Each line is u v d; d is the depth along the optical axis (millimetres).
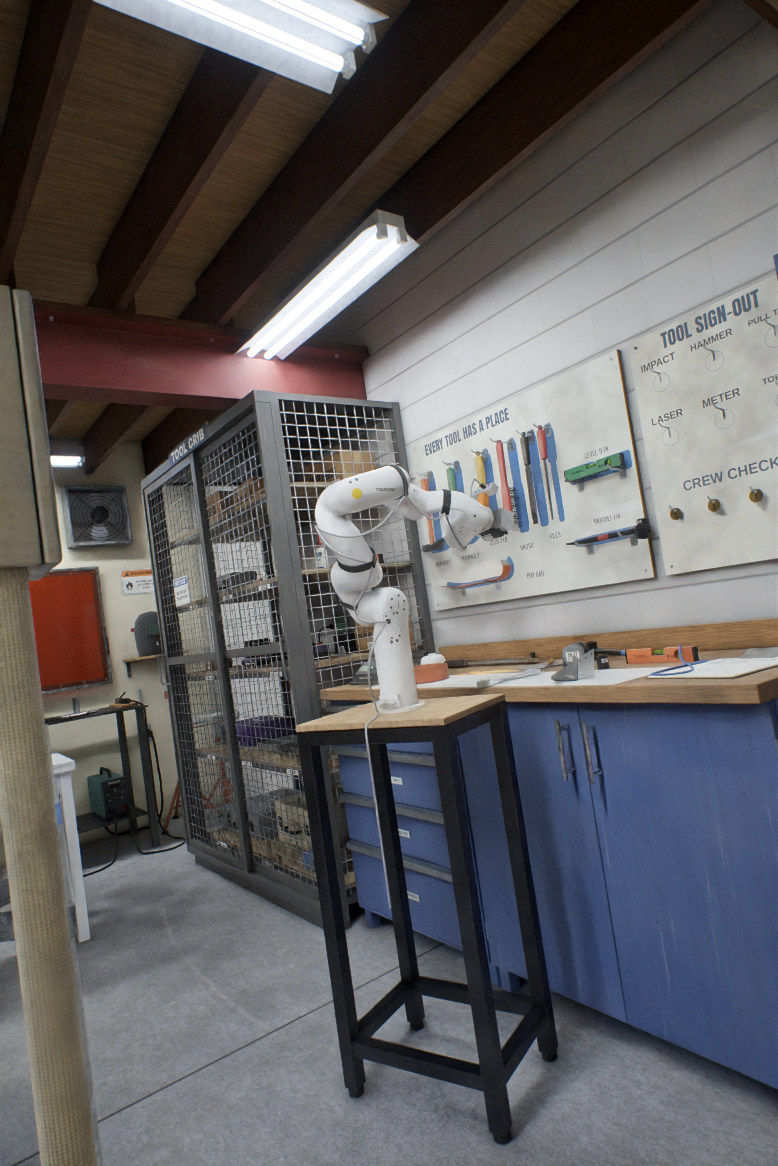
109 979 2553
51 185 2279
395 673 1754
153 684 4939
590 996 1807
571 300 2388
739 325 1930
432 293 2942
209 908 3107
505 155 2107
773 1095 1529
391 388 3217
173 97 1991
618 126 2193
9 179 2007
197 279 2988
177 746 3831
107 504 4899
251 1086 1820
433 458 2994
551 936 1898
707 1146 1418
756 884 1432
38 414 236
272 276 3053
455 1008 2042
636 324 2201
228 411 2944
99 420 4476
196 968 2540
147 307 3165
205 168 1936
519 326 2581
